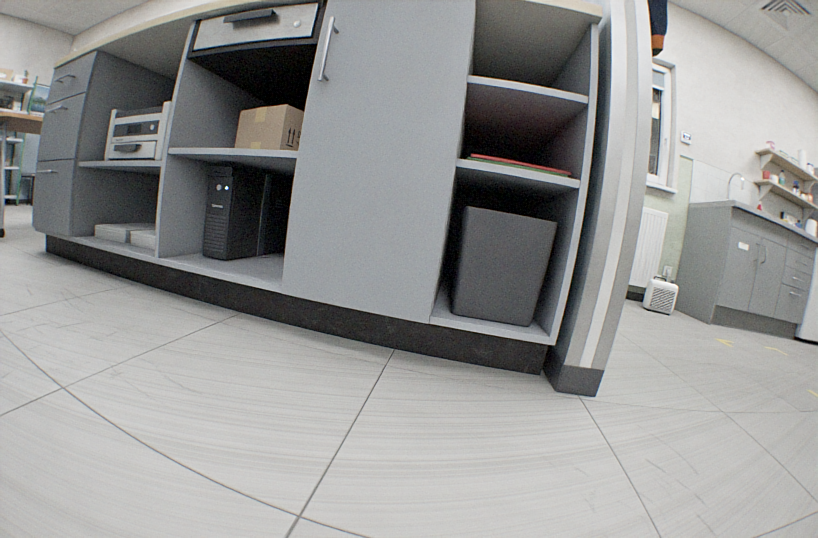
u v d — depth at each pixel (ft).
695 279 6.741
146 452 1.114
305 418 1.653
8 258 2.982
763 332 5.736
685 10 6.215
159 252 3.004
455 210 4.362
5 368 1.168
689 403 2.159
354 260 2.527
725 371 2.952
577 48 2.351
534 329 2.545
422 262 2.431
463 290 2.597
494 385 2.346
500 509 1.170
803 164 5.513
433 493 1.248
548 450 1.595
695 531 0.878
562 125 2.702
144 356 1.867
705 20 6.080
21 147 10.221
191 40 2.619
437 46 2.182
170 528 0.811
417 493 1.240
